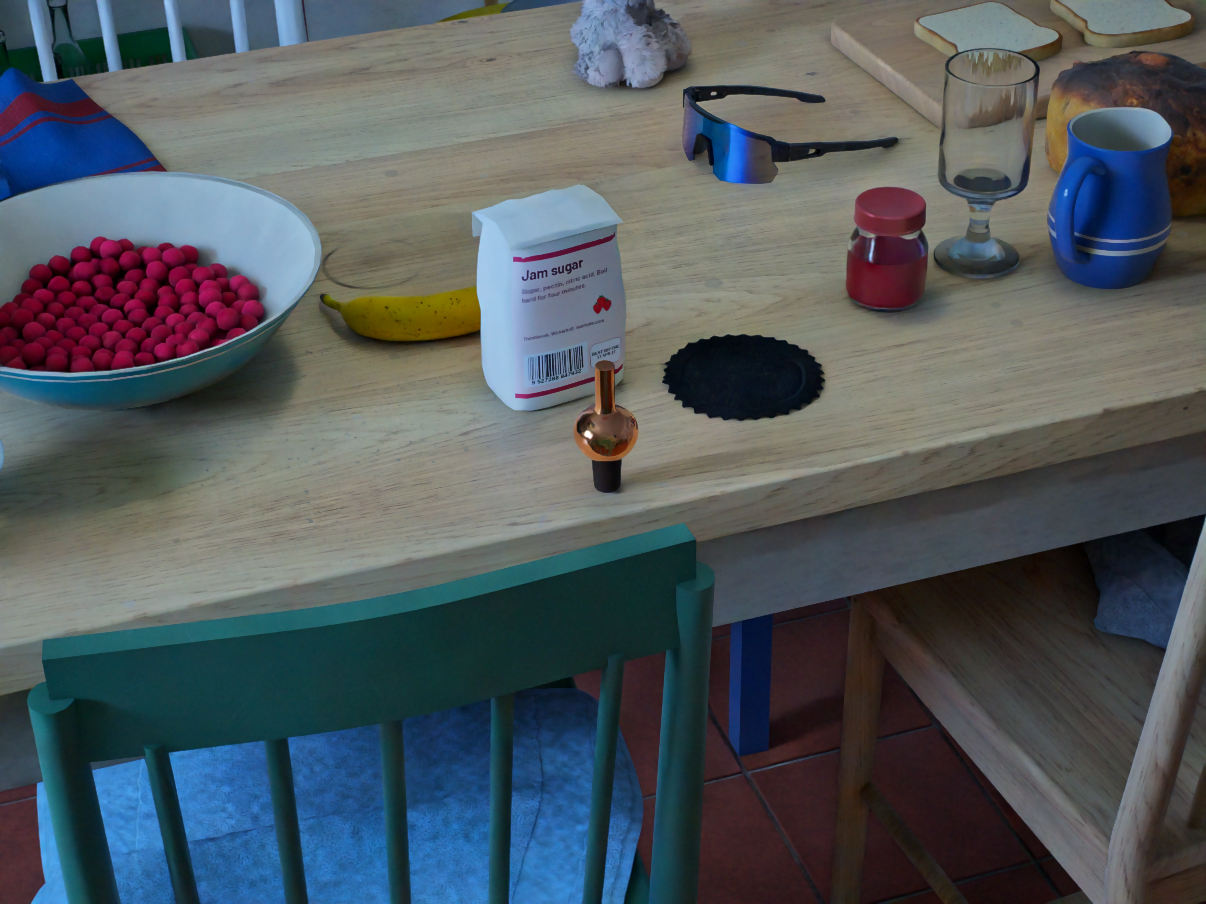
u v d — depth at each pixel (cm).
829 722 250.1
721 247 181.5
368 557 147.2
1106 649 187.9
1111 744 178.1
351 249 182.2
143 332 163.6
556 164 194.3
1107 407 160.8
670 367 165.8
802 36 216.3
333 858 167.1
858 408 161.2
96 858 131.1
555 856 168.0
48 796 127.7
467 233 184.2
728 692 254.7
